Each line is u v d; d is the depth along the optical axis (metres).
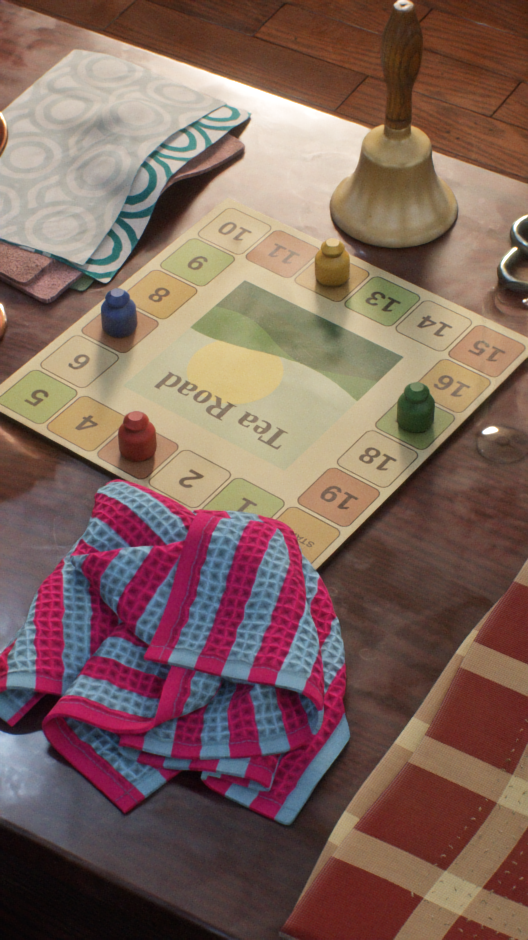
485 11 2.604
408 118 1.426
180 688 1.173
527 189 1.497
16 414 1.348
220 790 1.159
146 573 1.210
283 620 1.189
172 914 1.115
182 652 1.186
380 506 1.295
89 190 1.477
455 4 2.614
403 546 1.278
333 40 2.567
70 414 1.348
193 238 1.459
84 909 1.570
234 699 1.178
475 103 2.483
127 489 1.256
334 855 1.121
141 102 1.524
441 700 1.195
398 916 1.096
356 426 1.339
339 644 1.216
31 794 1.161
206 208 1.486
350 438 1.332
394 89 1.405
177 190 1.499
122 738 1.167
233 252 1.449
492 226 1.471
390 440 1.331
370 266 1.438
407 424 1.329
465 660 1.206
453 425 1.339
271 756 1.163
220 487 1.305
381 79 2.515
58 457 1.329
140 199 1.466
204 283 1.428
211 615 1.198
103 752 1.176
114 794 1.158
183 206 1.487
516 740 1.169
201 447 1.328
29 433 1.343
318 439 1.332
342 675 1.202
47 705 1.201
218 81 1.582
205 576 1.207
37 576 1.264
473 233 1.466
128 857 1.134
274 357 1.381
